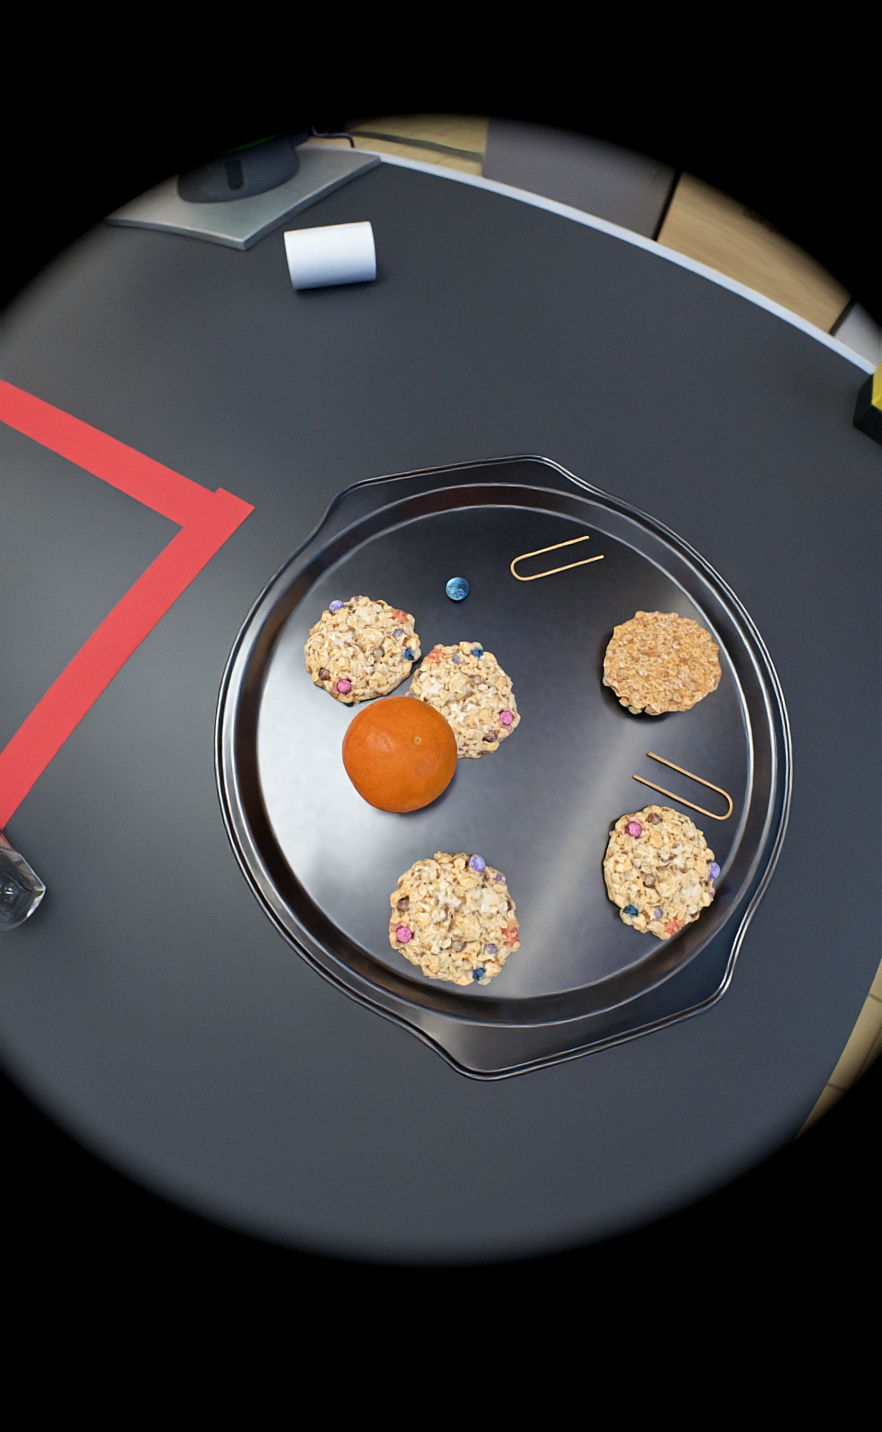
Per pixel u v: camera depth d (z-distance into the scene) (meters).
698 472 0.398
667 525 0.361
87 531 0.361
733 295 0.480
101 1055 0.260
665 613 0.357
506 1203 0.246
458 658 0.327
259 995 0.277
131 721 0.320
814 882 0.306
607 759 0.324
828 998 0.284
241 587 0.351
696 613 0.358
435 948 0.273
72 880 0.289
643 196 1.333
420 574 0.358
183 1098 0.257
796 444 0.416
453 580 0.341
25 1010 0.264
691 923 0.295
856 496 0.403
